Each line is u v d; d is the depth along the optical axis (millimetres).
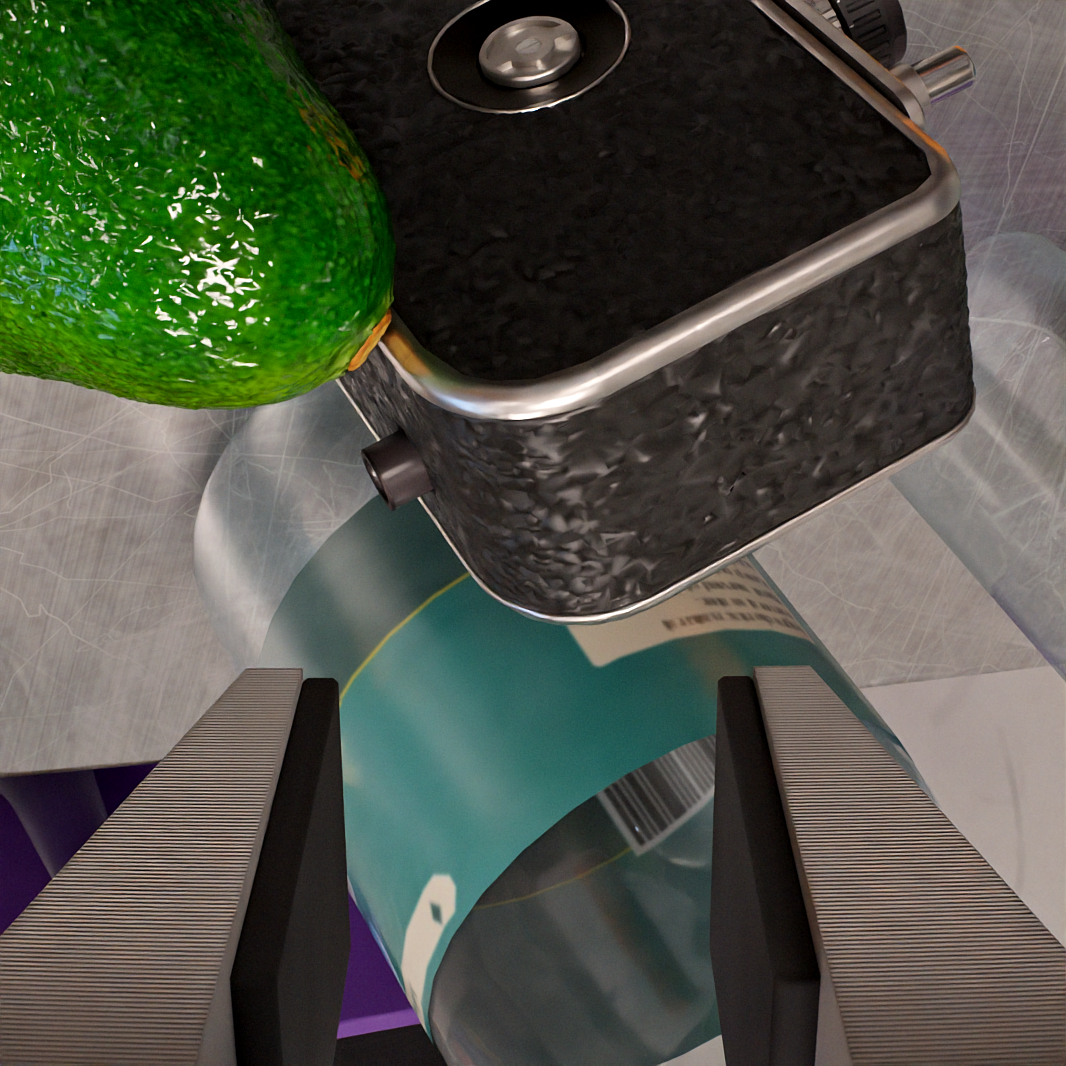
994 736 855
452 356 251
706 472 264
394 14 297
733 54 277
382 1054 1171
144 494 388
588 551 265
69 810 954
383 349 257
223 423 386
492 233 264
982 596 540
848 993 85
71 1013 83
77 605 398
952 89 273
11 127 229
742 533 275
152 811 101
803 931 93
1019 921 90
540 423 247
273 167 234
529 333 251
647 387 249
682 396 253
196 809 102
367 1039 1176
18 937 89
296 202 235
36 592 391
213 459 391
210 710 113
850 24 287
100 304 235
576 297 253
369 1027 917
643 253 256
